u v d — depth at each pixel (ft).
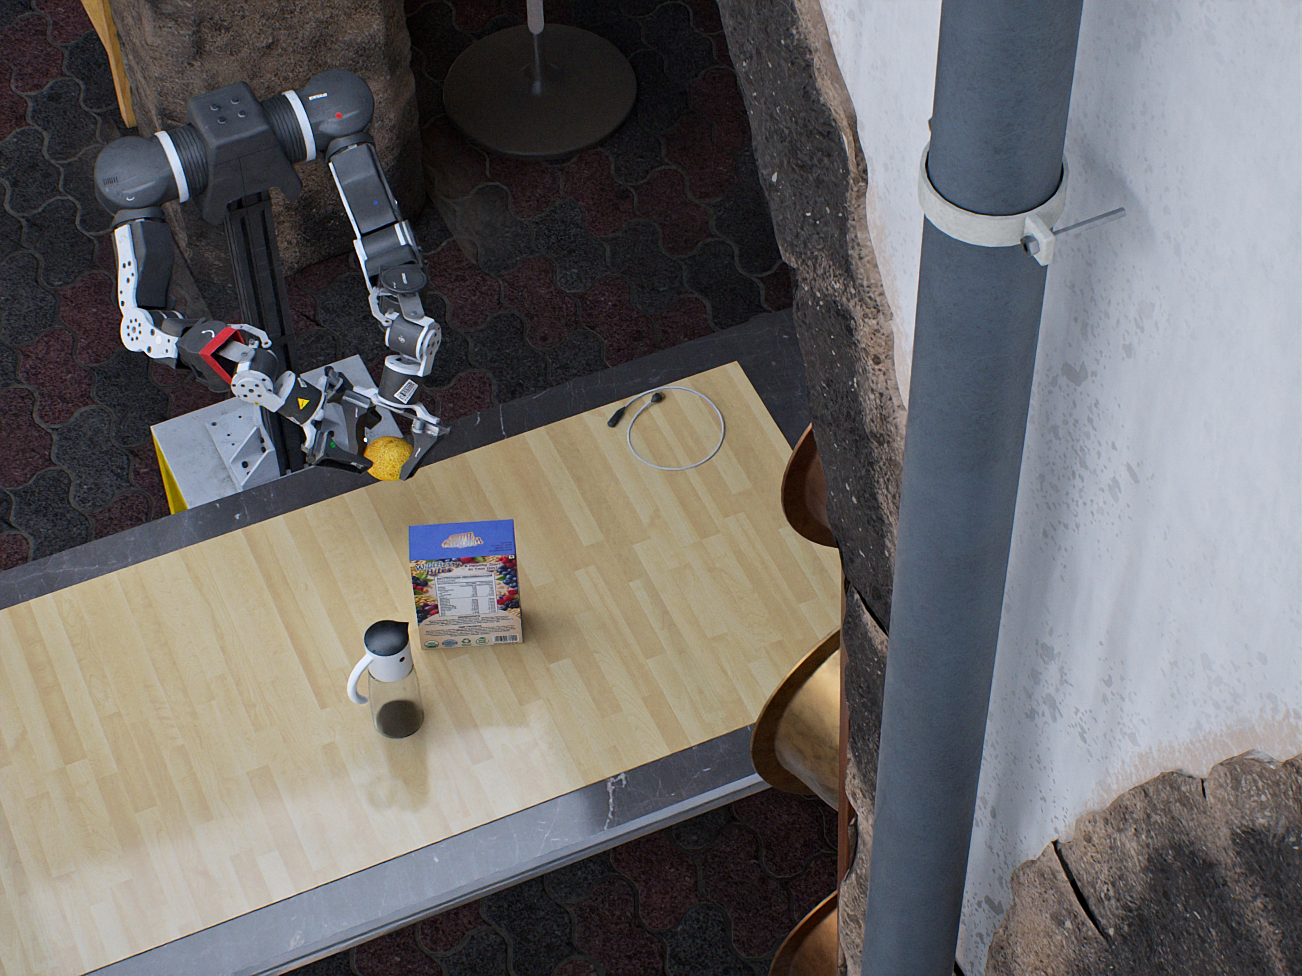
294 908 11.729
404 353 12.380
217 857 11.885
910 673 6.521
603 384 13.586
